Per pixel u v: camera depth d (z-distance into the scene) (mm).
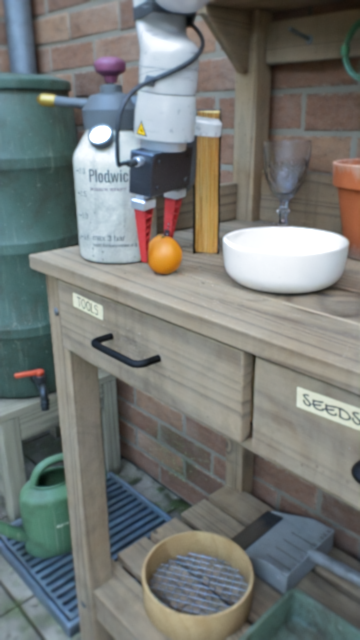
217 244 848
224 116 1171
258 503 1304
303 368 506
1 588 1345
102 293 730
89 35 1442
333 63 959
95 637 1107
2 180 1279
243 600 971
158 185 672
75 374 903
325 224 1009
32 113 1266
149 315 677
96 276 743
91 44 1443
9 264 1348
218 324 577
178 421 1565
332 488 525
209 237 859
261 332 548
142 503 1584
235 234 731
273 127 1086
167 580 1092
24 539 1368
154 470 1725
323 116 998
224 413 616
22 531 1365
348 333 543
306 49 950
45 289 1405
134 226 784
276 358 528
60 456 1370
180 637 960
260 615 1013
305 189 1022
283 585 1054
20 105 1248
